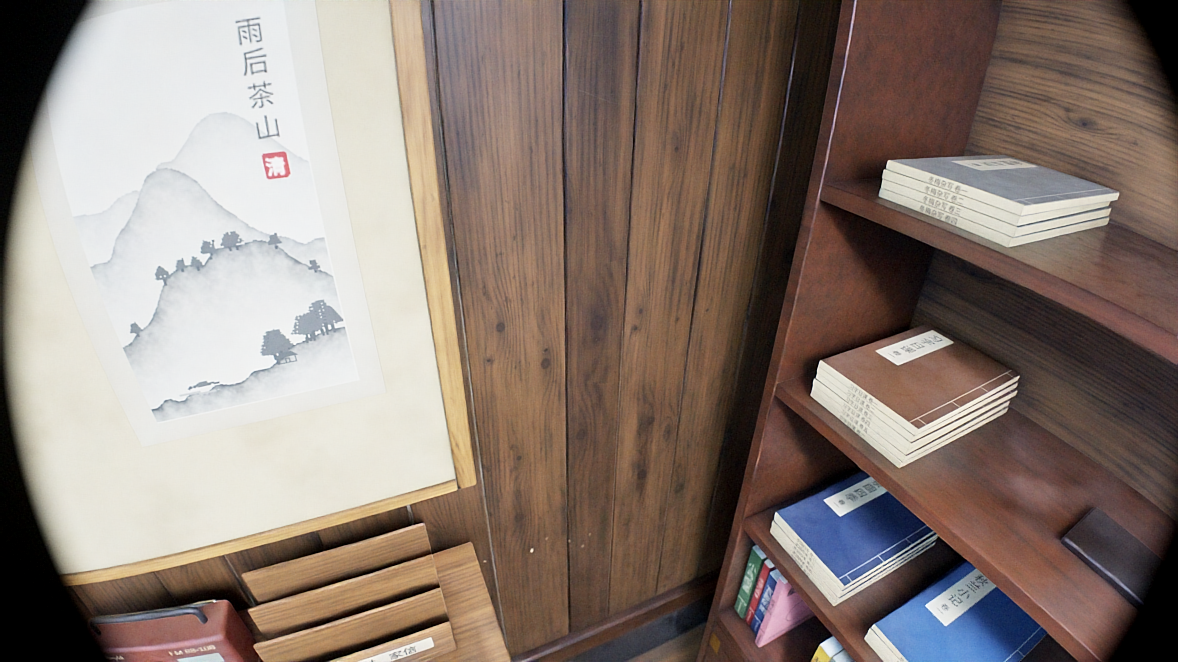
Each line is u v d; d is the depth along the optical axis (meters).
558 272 0.776
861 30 0.567
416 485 0.779
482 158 0.652
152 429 0.564
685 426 1.081
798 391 0.784
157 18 0.404
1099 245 0.507
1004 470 0.641
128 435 0.553
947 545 0.896
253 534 0.690
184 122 0.454
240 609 0.796
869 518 0.888
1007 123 0.688
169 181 0.470
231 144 0.482
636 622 1.341
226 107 0.466
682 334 0.954
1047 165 0.651
